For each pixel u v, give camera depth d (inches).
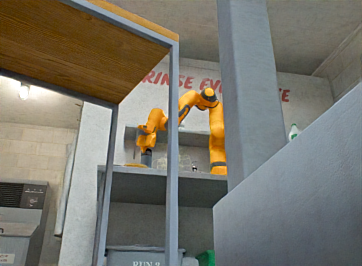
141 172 77.67
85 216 95.86
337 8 117.36
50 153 190.56
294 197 5.67
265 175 6.81
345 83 129.27
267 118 10.17
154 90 119.71
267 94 10.58
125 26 41.14
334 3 115.43
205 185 84.61
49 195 172.18
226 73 11.67
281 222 6.00
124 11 41.56
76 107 177.86
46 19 41.49
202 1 115.16
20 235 136.61
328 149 4.91
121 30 43.06
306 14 119.89
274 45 134.28
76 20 41.60
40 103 174.62
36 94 167.16
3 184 159.17
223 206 9.05
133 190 88.82
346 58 130.23
